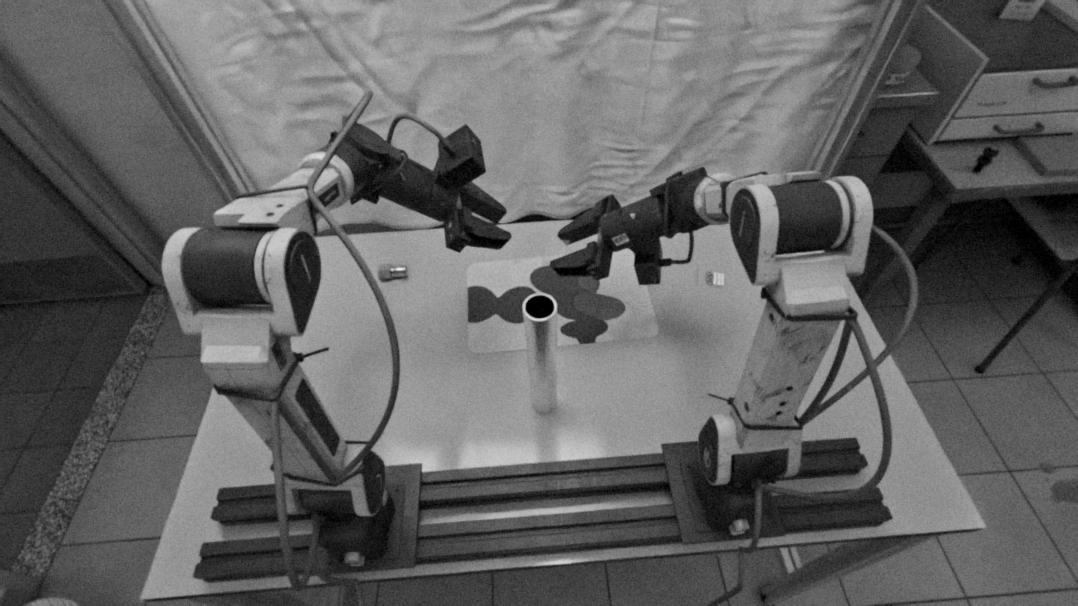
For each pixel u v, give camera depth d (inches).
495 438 30.89
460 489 27.55
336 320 36.38
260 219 15.81
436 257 39.78
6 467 62.72
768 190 16.43
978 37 46.43
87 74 56.14
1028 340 70.34
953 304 74.22
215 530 28.08
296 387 17.27
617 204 31.59
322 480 20.84
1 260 70.69
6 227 66.39
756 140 38.34
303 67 31.65
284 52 30.97
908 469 29.25
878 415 31.23
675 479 27.39
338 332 35.76
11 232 67.09
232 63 30.81
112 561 56.11
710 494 25.13
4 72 54.56
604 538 25.93
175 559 27.25
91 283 75.59
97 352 72.46
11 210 64.40
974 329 71.59
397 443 30.83
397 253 40.12
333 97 32.99
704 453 23.37
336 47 30.09
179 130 31.48
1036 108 46.56
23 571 55.67
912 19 29.37
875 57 31.03
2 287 74.66
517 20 30.36
